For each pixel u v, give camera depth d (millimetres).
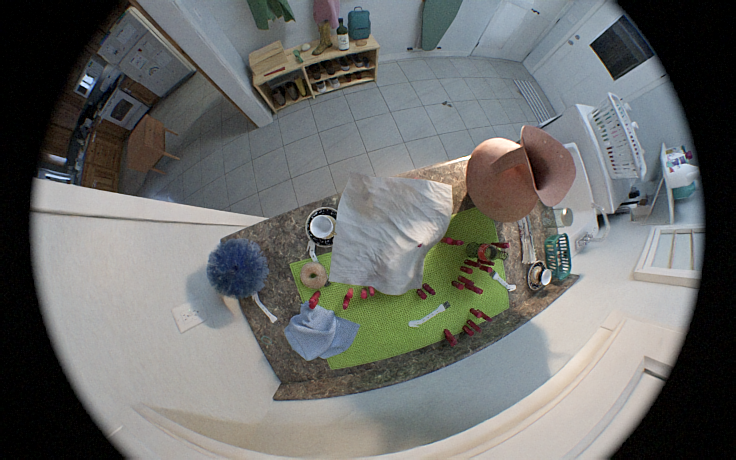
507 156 304
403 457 75
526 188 326
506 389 279
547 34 877
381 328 562
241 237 572
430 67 1554
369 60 1328
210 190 1494
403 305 565
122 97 835
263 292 566
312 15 830
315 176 1502
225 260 399
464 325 561
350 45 1079
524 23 848
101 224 139
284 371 554
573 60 811
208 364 315
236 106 1139
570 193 798
